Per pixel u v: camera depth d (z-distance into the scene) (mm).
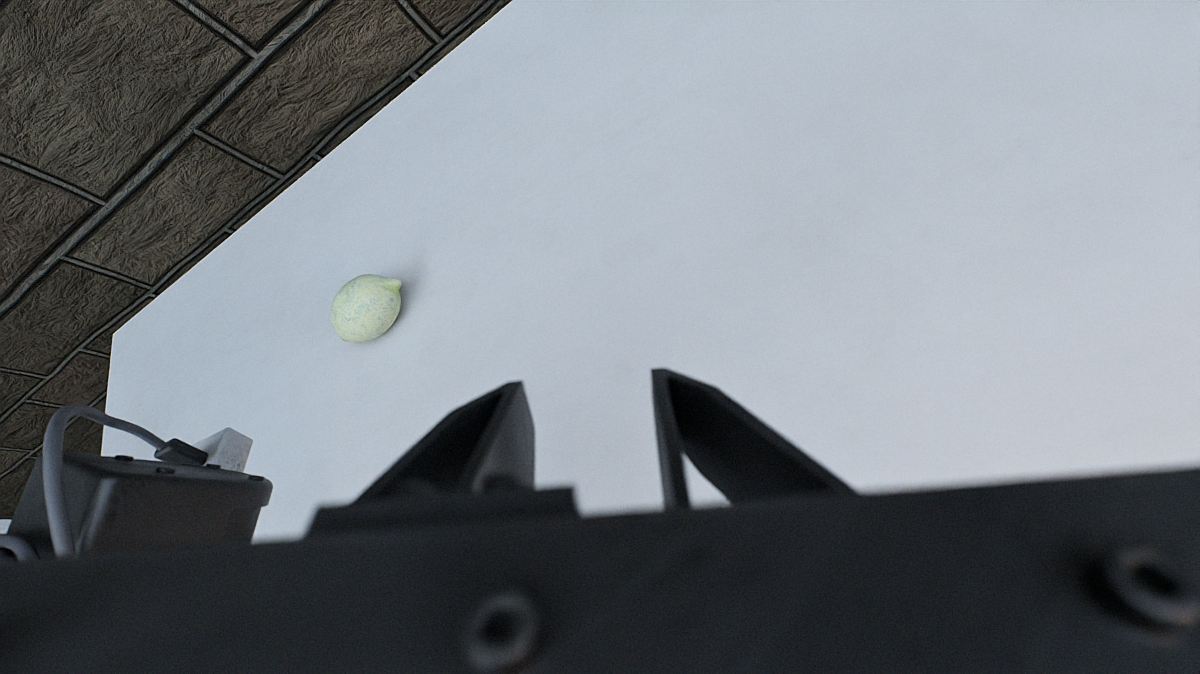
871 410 434
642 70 646
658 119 614
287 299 849
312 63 1008
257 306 882
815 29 554
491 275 664
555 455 553
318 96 1061
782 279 497
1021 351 400
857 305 461
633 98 640
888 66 508
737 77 581
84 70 904
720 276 526
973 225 438
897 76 501
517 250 656
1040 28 456
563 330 592
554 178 662
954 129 465
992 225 431
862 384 442
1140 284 379
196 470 230
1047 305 400
